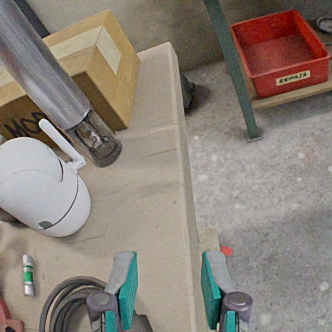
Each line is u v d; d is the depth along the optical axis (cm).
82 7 133.7
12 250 39.2
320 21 126.3
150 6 136.7
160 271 30.3
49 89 30.4
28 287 33.1
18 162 28.3
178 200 34.0
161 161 37.9
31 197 29.0
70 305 31.5
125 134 42.9
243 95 109.2
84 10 135.2
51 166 30.6
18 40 25.7
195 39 152.7
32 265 35.7
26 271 34.5
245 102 111.9
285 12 120.4
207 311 16.1
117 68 42.7
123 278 15.9
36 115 41.5
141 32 148.0
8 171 27.9
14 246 39.2
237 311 13.5
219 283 15.5
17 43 25.8
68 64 37.6
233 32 123.7
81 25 43.6
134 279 17.4
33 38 27.1
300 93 110.3
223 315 14.2
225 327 12.7
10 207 29.0
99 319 13.5
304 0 132.2
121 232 34.5
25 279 33.8
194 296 28.0
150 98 45.1
